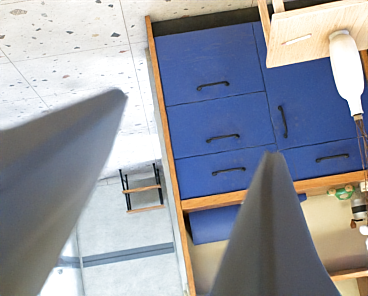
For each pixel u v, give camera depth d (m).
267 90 2.567
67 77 3.225
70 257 5.908
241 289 0.060
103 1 2.417
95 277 6.434
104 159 0.088
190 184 2.482
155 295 6.396
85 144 0.072
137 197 6.613
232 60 2.595
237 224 0.083
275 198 0.070
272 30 1.549
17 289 0.070
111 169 6.149
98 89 3.515
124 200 6.606
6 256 0.061
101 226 6.547
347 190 2.553
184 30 2.688
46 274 0.080
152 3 2.510
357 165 2.500
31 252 0.069
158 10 2.587
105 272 6.445
